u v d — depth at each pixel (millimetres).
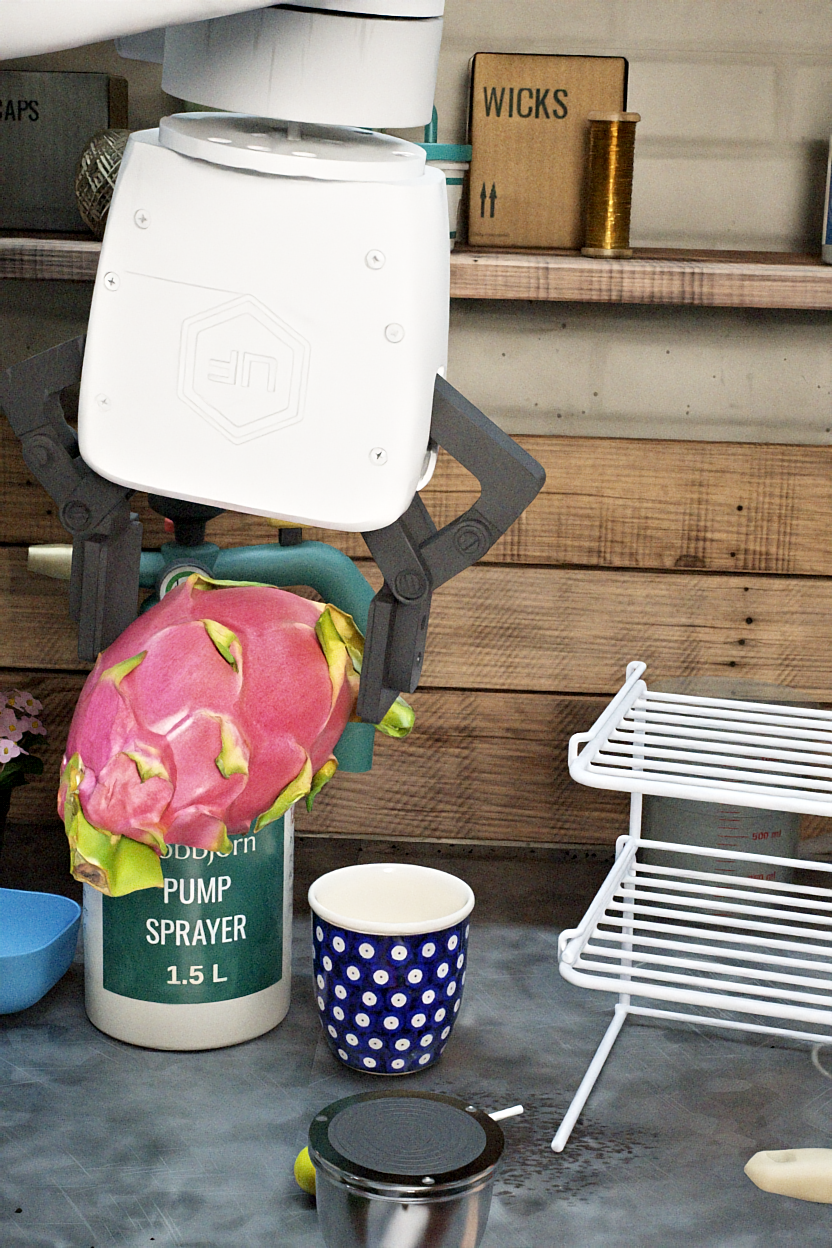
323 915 1041
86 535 594
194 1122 1009
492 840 1475
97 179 1159
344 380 537
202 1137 994
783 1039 1127
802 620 1383
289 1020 1131
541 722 1407
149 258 539
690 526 1369
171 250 537
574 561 1378
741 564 1373
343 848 1412
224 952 1076
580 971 1212
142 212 537
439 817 1428
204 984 1076
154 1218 918
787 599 1380
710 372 1382
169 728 555
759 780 956
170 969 1072
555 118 1244
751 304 1112
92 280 1125
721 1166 983
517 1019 1142
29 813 1441
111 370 553
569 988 1187
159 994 1076
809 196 1349
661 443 1357
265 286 533
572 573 1382
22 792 1437
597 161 1165
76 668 1414
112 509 588
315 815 1431
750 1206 946
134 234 539
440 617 1394
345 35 502
